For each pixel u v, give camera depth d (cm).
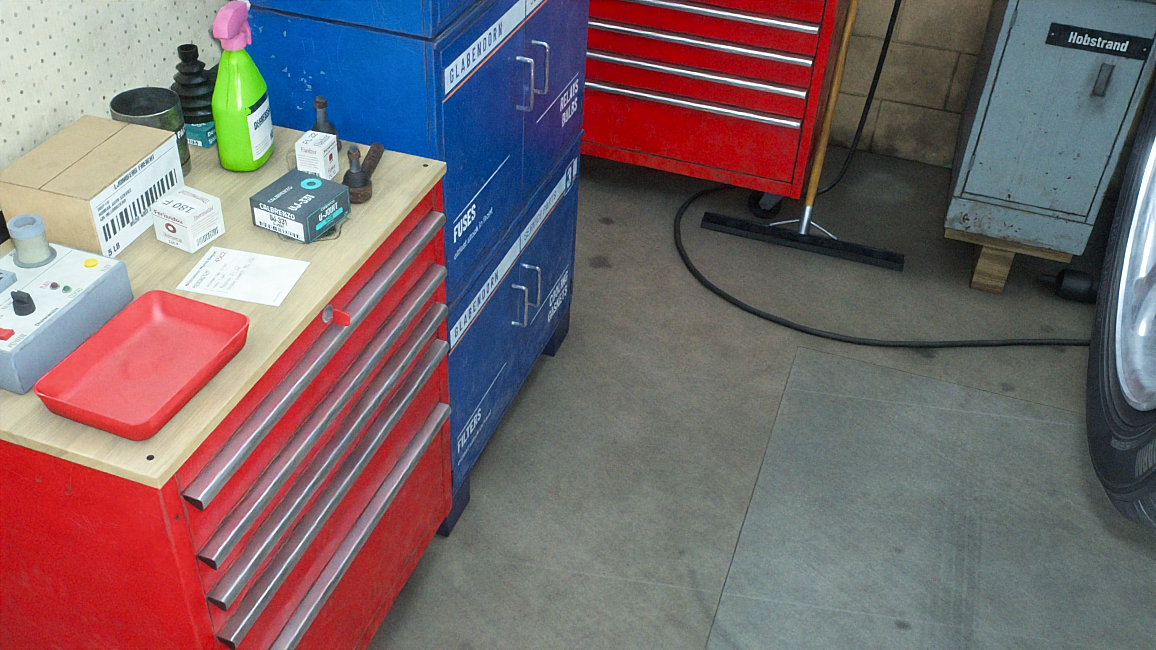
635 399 278.1
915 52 360.8
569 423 270.1
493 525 243.1
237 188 169.3
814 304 313.5
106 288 140.0
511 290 239.3
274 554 154.8
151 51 178.7
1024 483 260.5
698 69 320.4
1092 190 292.8
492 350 236.5
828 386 285.4
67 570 140.1
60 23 158.1
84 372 132.7
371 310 160.6
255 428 137.8
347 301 157.6
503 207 221.3
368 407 168.9
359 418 166.8
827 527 246.9
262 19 179.4
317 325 150.6
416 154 184.5
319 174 170.2
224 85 166.0
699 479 257.0
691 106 325.0
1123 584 237.5
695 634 222.6
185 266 152.6
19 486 132.4
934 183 371.0
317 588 169.6
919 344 298.8
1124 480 96.2
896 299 317.2
